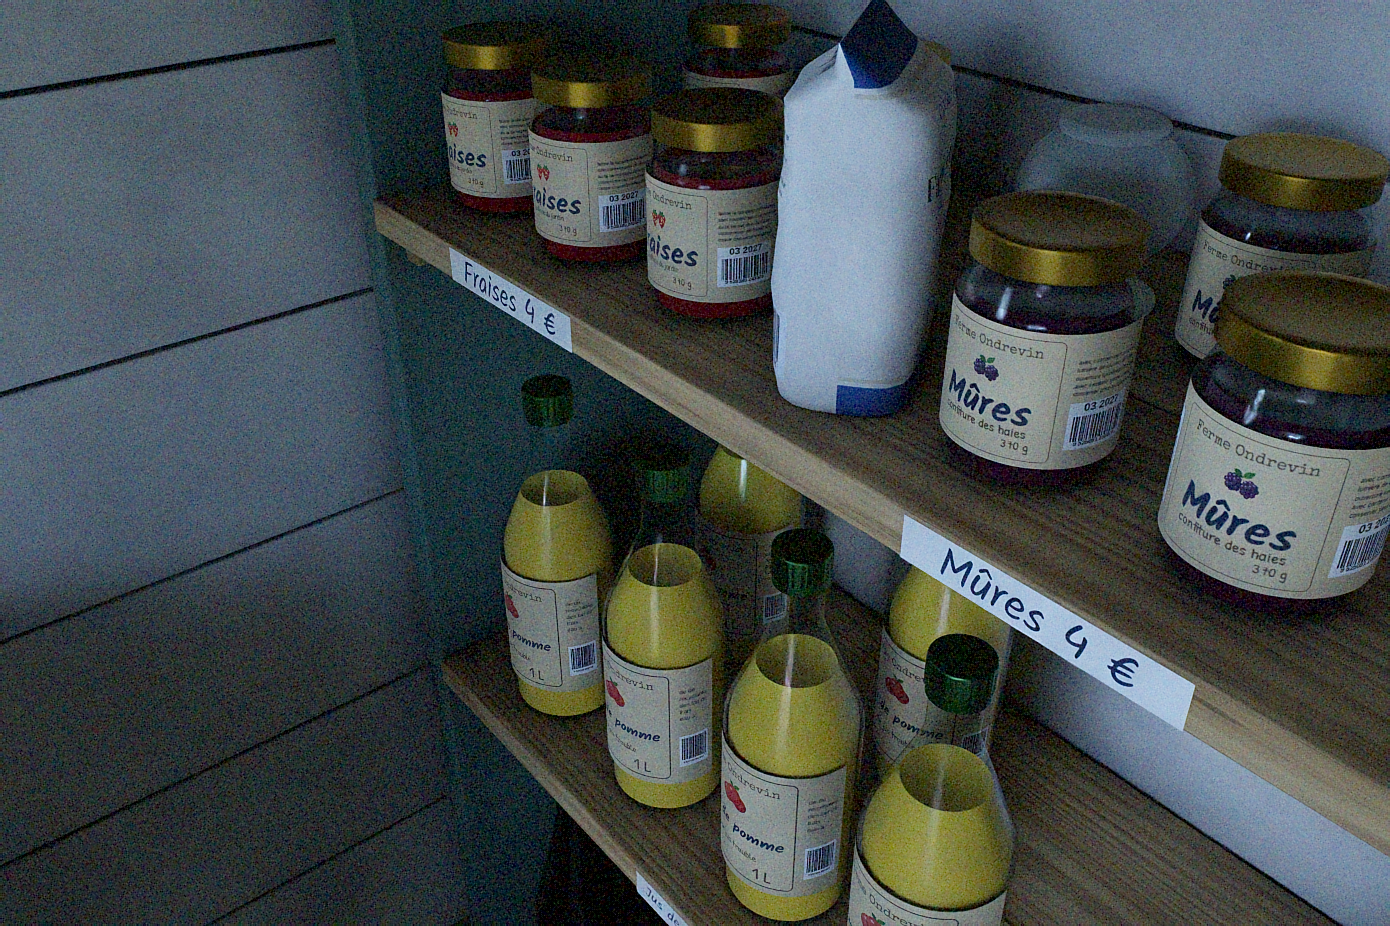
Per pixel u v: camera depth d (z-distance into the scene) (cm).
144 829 97.8
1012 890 82.0
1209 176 69.7
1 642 84.3
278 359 88.2
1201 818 86.1
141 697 92.6
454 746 108.1
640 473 76.2
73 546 84.3
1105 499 50.0
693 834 86.2
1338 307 40.4
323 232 86.4
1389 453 39.1
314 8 79.7
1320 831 78.6
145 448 84.7
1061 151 61.3
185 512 88.6
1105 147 60.3
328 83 82.2
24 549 82.2
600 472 105.1
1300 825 79.7
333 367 91.3
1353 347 37.8
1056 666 92.3
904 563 102.2
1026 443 48.6
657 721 82.8
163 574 89.5
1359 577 42.0
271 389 88.8
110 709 91.4
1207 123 68.7
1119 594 44.7
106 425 82.3
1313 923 79.6
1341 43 61.7
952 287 68.1
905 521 49.5
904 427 55.1
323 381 91.3
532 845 120.4
